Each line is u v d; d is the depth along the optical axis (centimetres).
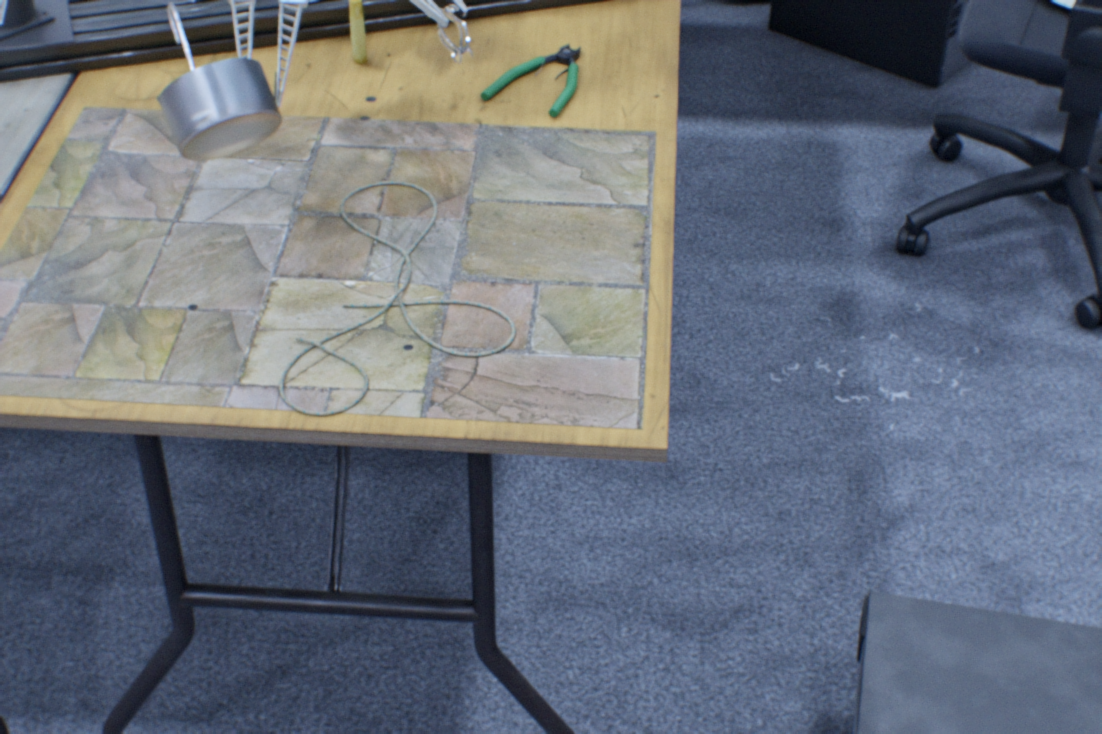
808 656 221.3
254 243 162.8
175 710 213.6
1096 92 254.1
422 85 187.6
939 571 233.7
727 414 260.1
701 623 225.8
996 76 345.1
